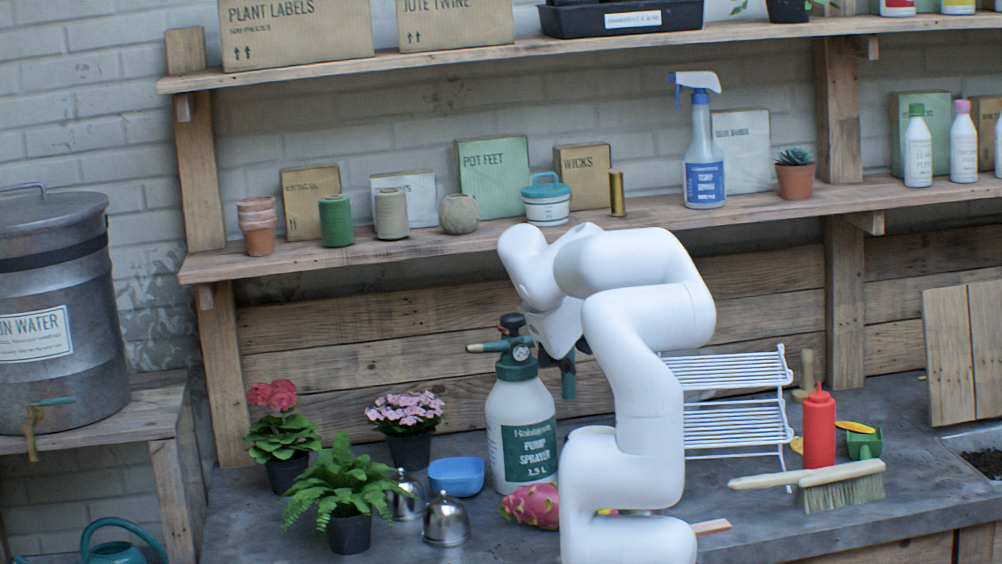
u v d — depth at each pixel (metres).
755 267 2.661
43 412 2.214
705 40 2.311
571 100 2.571
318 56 2.239
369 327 2.574
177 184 2.494
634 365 1.611
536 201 2.388
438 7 2.254
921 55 2.653
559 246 2.011
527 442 2.286
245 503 2.372
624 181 2.620
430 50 2.272
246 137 2.494
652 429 1.622
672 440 1.631
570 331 2.188
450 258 2.606
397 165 2.550
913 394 2.631
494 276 2.629
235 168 2.507
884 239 2.691
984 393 2.402
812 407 2.181
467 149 2.459
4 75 2.395
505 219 2.492
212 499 2.398
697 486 2.295
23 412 2.210
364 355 2.588
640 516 1.692
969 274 2.740
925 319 2.381
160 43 2.430
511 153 2.474
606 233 1.762
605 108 2.582
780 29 2.326
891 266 2.707
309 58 2.237
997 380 2.405
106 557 2.461
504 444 2.295
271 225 2.338
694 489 2.283
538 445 2.294
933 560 2.147
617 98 2.583
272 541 2.205
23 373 2.193
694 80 2.407
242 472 2.521
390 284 2.603
